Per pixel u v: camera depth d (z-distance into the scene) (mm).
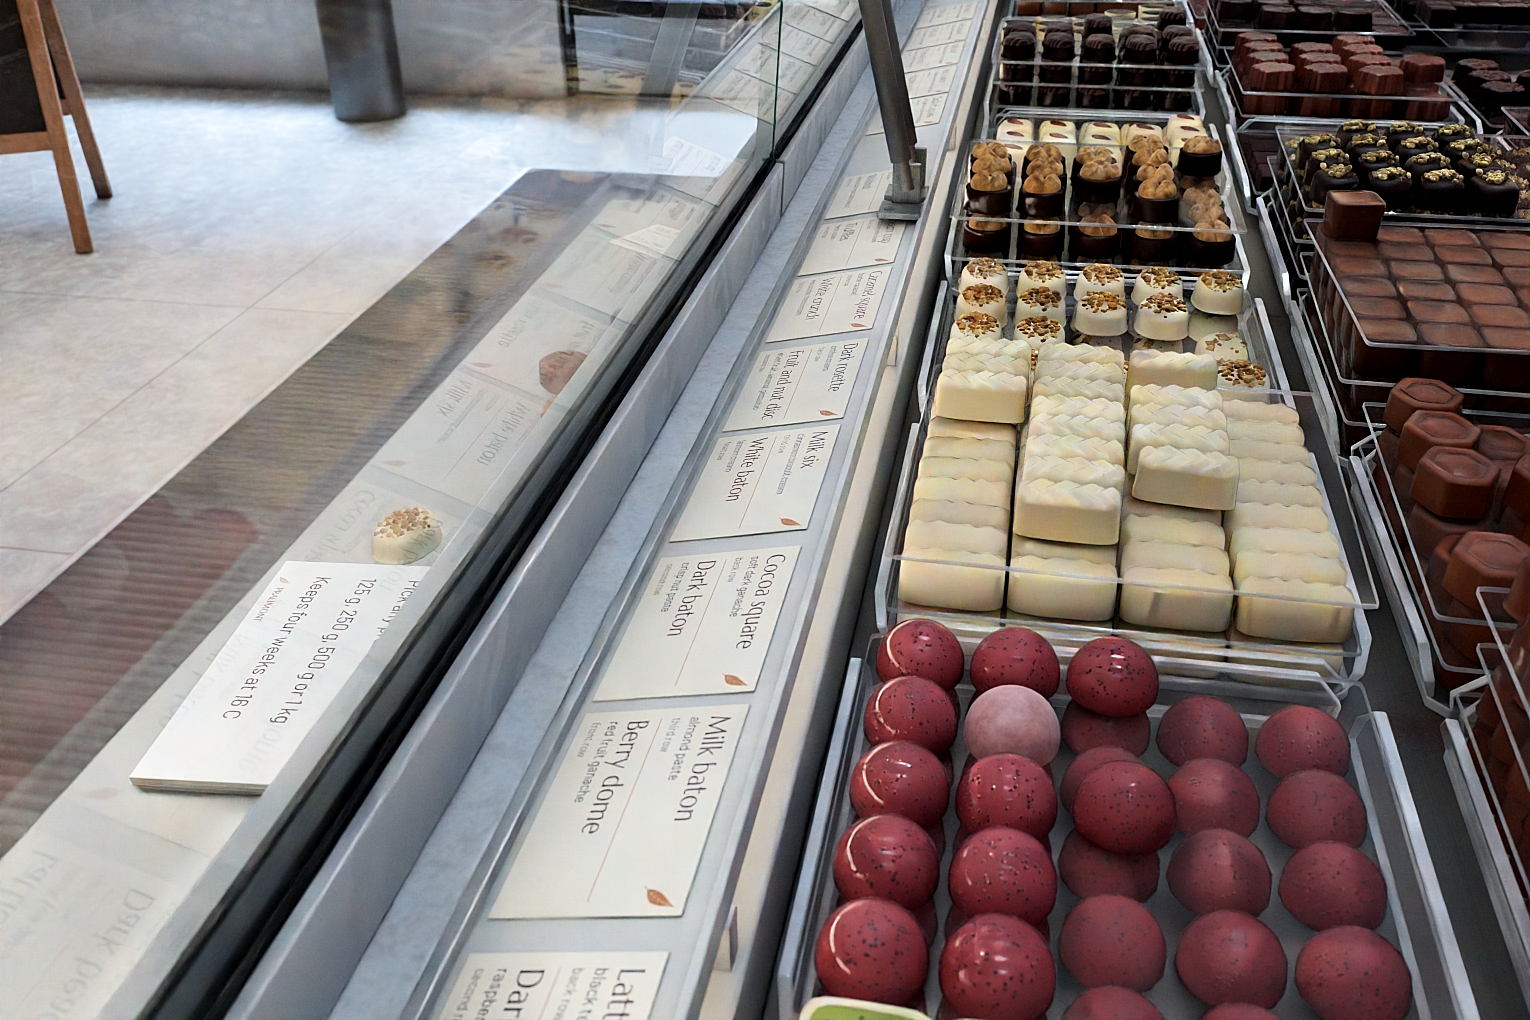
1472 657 467
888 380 630
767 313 673
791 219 802
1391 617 528
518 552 420
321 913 304
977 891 364
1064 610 486
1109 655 441
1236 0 1251
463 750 382
